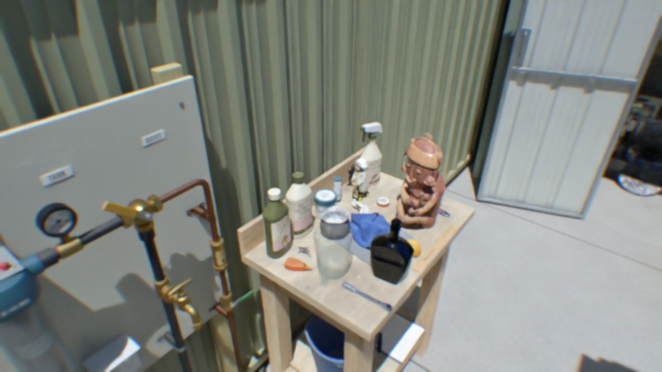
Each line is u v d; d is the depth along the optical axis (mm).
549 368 2023
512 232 2884
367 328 1164
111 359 1120
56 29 881
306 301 1284
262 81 1404
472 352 2092
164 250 1207
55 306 999
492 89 3054
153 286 1220
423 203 1468
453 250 2723
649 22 2307
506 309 2323
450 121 2999
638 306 2351
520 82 2686
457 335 2175
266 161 1560
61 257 882
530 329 2213
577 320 2265
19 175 841
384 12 1848
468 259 2655
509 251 2722
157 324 1284
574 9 2394
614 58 2448
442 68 2500
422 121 2534
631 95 2497
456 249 2732
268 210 1302
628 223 2978
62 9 877
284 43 1393
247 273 1706
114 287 1114
